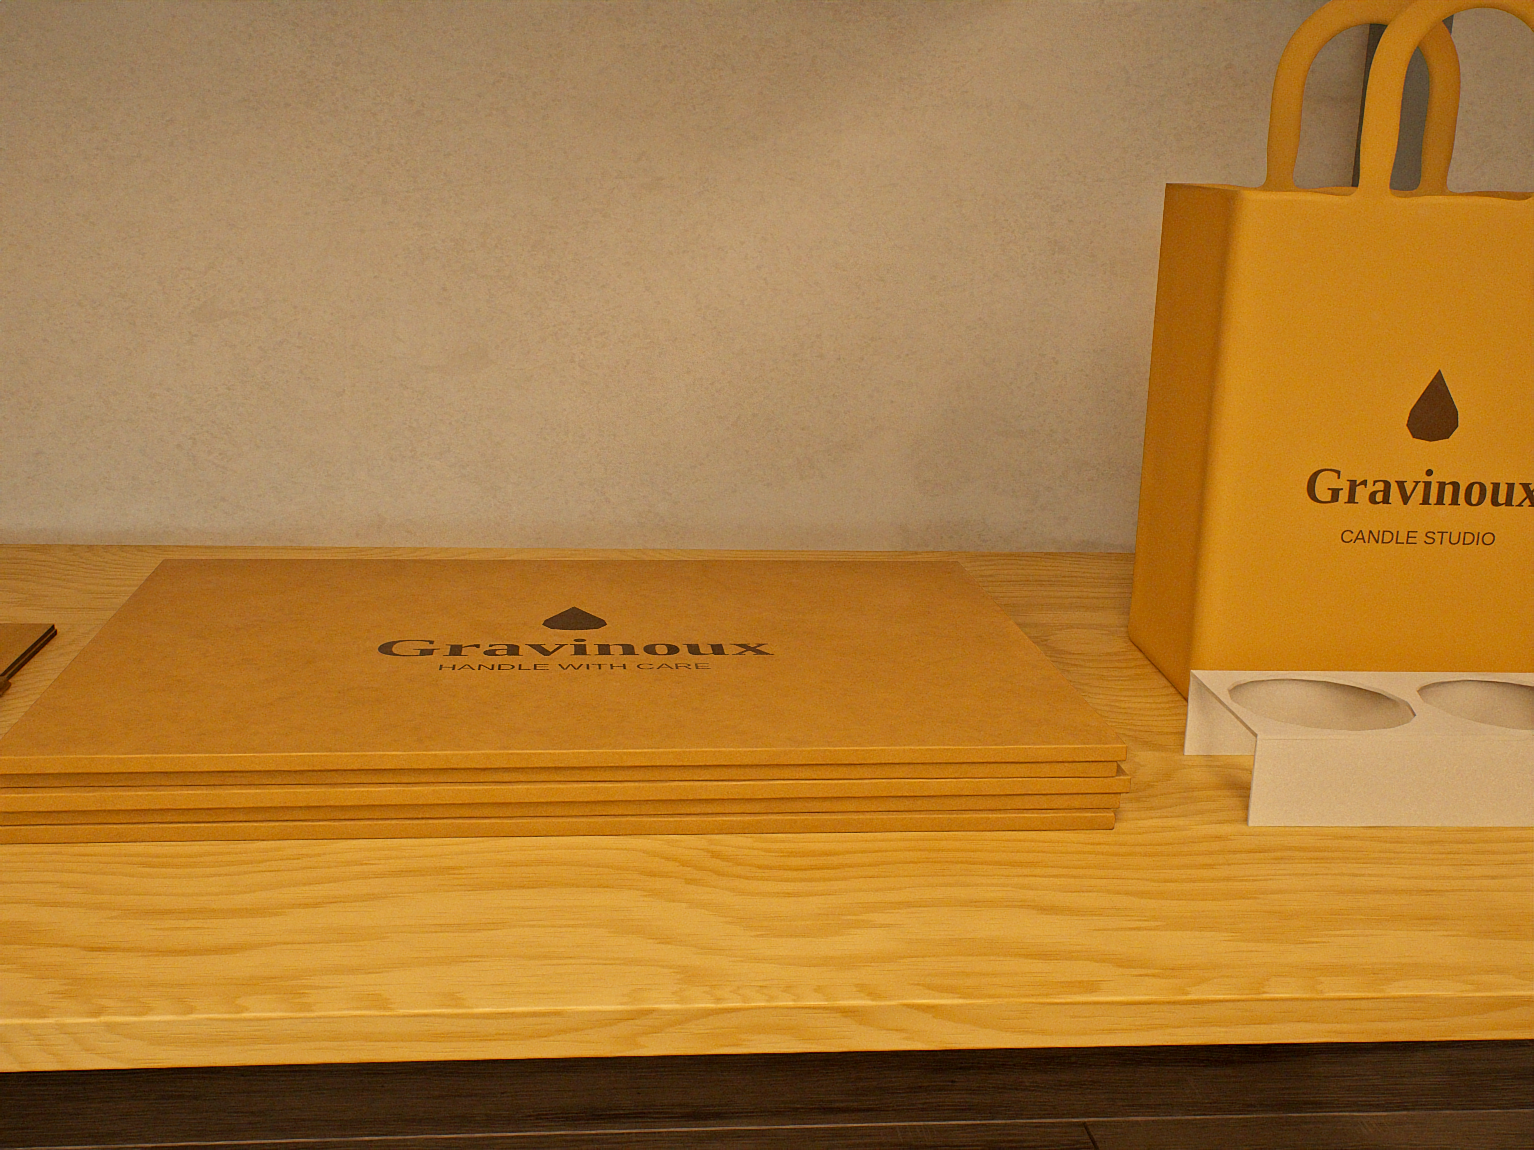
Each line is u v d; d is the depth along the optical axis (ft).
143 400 3.975
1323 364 2.752
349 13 3.820
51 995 1.834
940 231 4.056
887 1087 3.073
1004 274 4.094
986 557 3.865
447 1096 3.003
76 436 3.980
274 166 3.881
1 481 3.988
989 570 3.749
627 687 2.509
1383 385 2.766
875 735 2.342
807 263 4.044
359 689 2.464
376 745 2.246
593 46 3.884
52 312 3.910
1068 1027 1.901
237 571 3.077
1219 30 4.007
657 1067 3.115
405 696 2.440
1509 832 2.398
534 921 2.035
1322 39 3.037
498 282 3.987
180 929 1.989
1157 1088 3.100
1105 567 3.808
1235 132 4.066
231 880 2.119
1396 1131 2.993
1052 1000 1.893
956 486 4.206
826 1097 3.035
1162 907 2.126
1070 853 2.277
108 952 1.931
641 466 4.120
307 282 3.947
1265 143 4.079
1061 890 2.164
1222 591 2.828
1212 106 4.047
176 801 2.203
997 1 3.944
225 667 2.543
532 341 4.026
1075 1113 3.012
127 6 3.774
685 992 1.879
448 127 3.896
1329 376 2.757
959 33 3.953
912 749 2.304
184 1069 3.064
